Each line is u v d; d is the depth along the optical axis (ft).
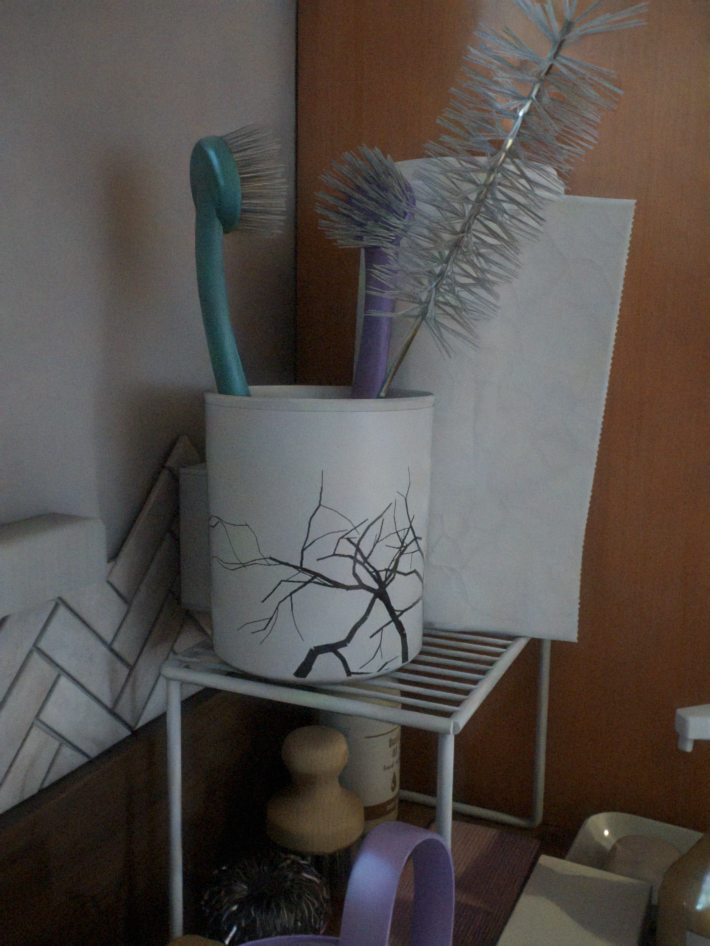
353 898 1.074
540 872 1.551
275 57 1.931
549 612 1.624
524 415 1.595
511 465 1.607
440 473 1.594
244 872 1.645
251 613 1.368
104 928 1.522
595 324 1.564
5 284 1.290
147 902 1.631
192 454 1.709
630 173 1.761
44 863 1.373
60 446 1.416
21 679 1.343
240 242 1.857
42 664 1.383
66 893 1.426
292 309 2.086
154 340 1.616
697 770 1.864
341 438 1.296
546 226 1.548
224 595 1.406
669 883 1.361
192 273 1.708
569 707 1.955
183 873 1.734
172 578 1.679
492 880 1.775
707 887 1.313
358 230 1.519
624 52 1.737
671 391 1.784
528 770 2.013
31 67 1.306
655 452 1.811
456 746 2.075
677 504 1.808
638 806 1.924
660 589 1.844
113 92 1.469
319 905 1.668
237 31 1.789
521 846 1.896
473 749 2.059
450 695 1.348
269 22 1.898
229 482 1.359
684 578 1.822
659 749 1.889
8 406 1.312
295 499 1.310
